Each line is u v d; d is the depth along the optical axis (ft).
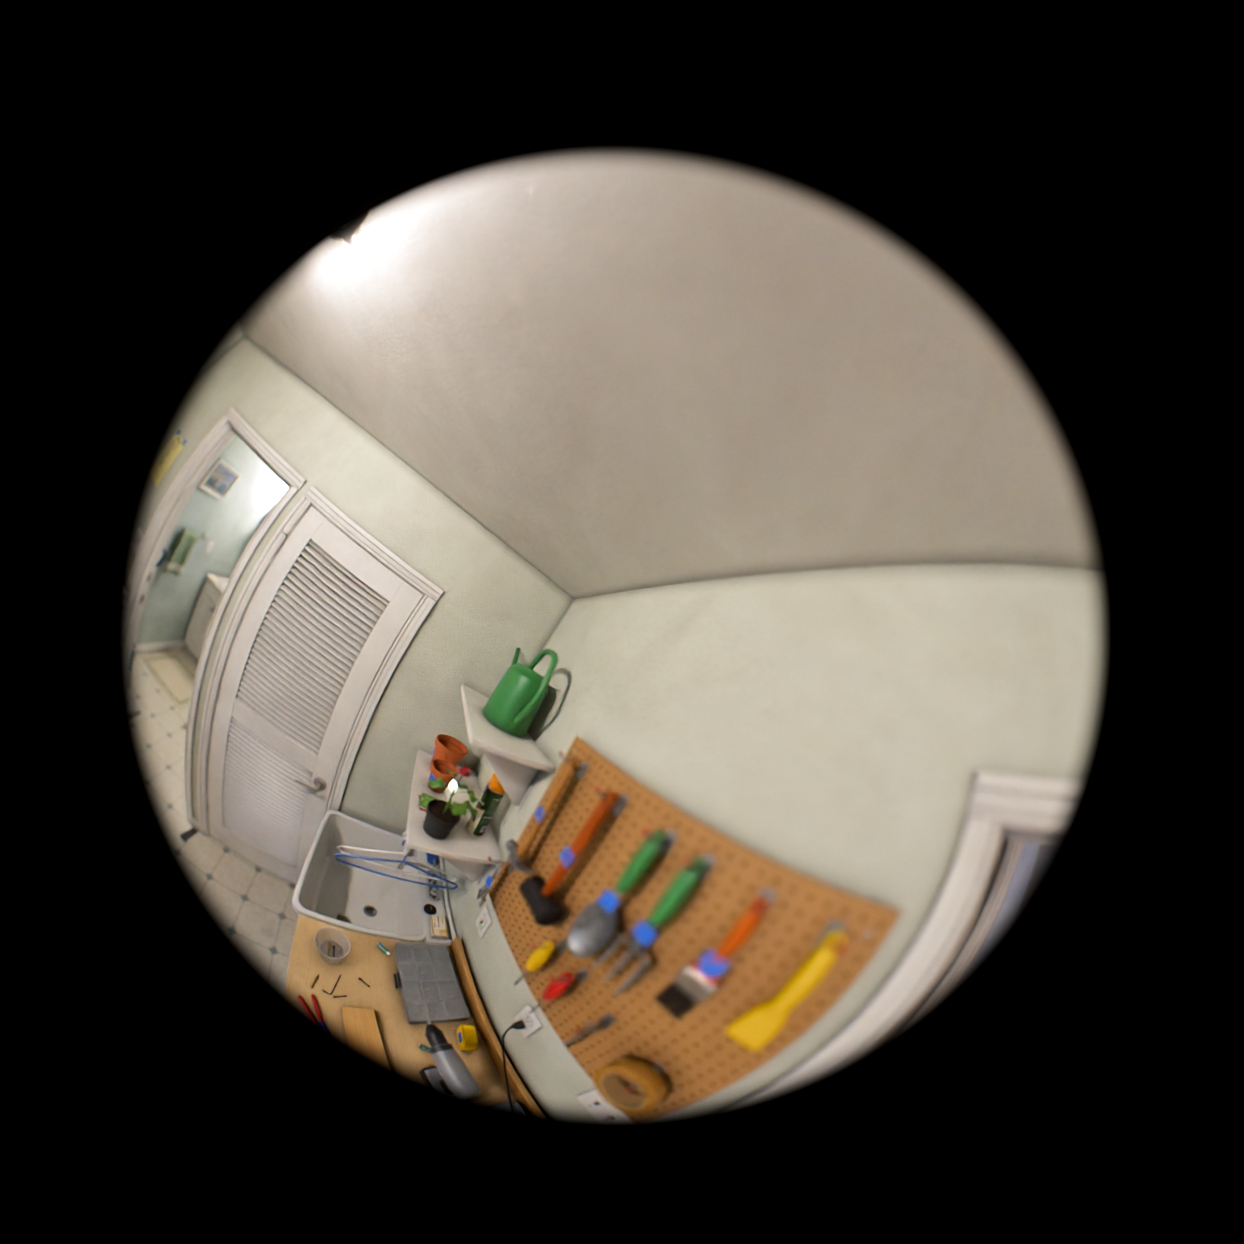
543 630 4.033
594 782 1.634
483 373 1.028
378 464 2.180
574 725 2.303
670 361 0.737
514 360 0.915
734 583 1.903
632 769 1.579
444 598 3.073
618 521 2.038
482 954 1.028
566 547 2.844
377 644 2.516
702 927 0.628
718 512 1.469
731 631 1.675
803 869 0.604
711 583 2.104
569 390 1.061
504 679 2.537
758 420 0.821
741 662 1.484
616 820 1.323
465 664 3.300
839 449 0.700
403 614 2.731
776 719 1.128
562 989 0.513
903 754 0.572
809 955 0.290
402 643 2.714
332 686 2.116
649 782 1.431
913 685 0.660
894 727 0.659
